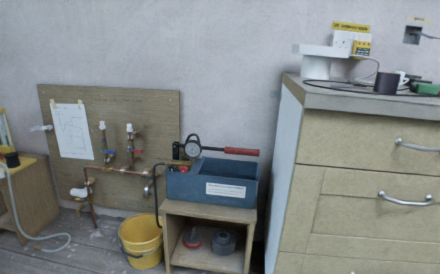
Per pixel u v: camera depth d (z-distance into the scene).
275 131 1.067
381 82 0.554
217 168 1.066
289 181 0.632
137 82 1.071
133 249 1.018
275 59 0.965
